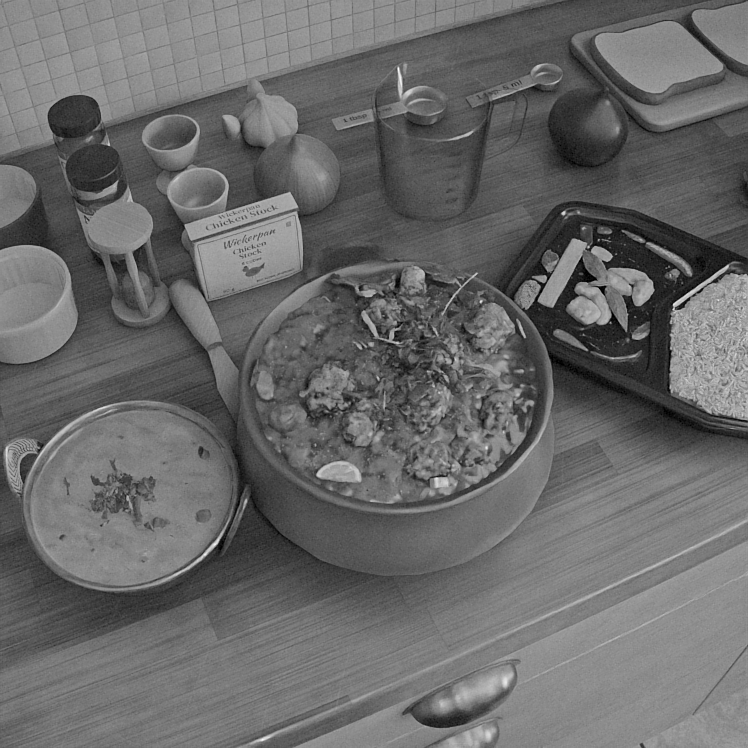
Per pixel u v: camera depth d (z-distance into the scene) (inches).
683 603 33.94
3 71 34.56
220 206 32.63
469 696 29.24
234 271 32.23
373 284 27.08
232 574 27.24
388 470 24.06
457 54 40.55
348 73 39.87
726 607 37.32
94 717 24.85
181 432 27.28
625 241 32.89
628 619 32.36
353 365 25.66
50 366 31.45
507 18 42.08
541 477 26.09
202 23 36.67
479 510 24.68
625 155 36.89
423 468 23.83
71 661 25.74
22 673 25.52
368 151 37.08
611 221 33.15
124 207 30.27
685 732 59.33
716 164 36.62
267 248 32.03
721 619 38.50
